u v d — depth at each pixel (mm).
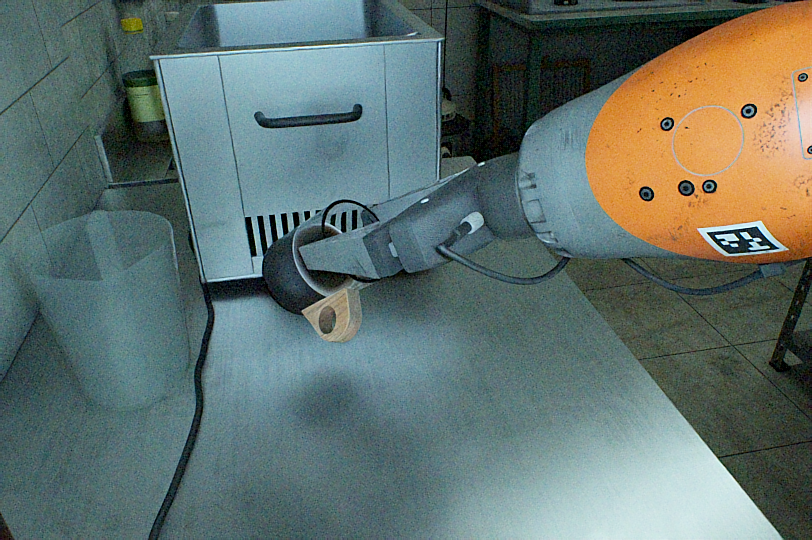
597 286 2297
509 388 571
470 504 464
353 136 660
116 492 480
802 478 1535
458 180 464
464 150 2870
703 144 294
